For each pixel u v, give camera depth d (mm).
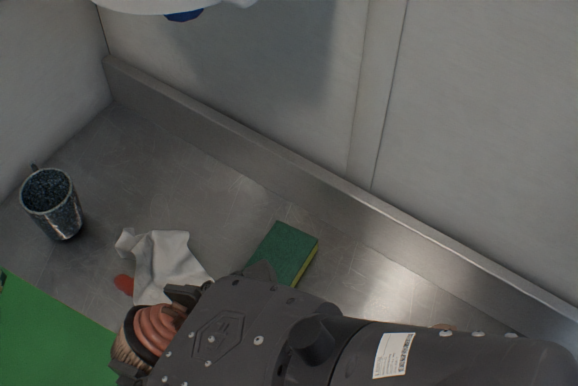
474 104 574
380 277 823
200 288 414
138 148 964
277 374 287
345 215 829
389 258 840
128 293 808
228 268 833
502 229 681
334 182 798
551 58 478
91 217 883
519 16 470
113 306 796
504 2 469
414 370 237
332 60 657
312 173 808
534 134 551
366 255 844
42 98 882
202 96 887
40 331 768
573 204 580
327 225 875
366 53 613
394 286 815
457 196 691
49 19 813
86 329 772
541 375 205
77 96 953
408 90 618
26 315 782
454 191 688
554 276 679
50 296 800
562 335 708
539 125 539
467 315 786
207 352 333
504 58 511
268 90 773
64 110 941
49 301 796
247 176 925
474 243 735
